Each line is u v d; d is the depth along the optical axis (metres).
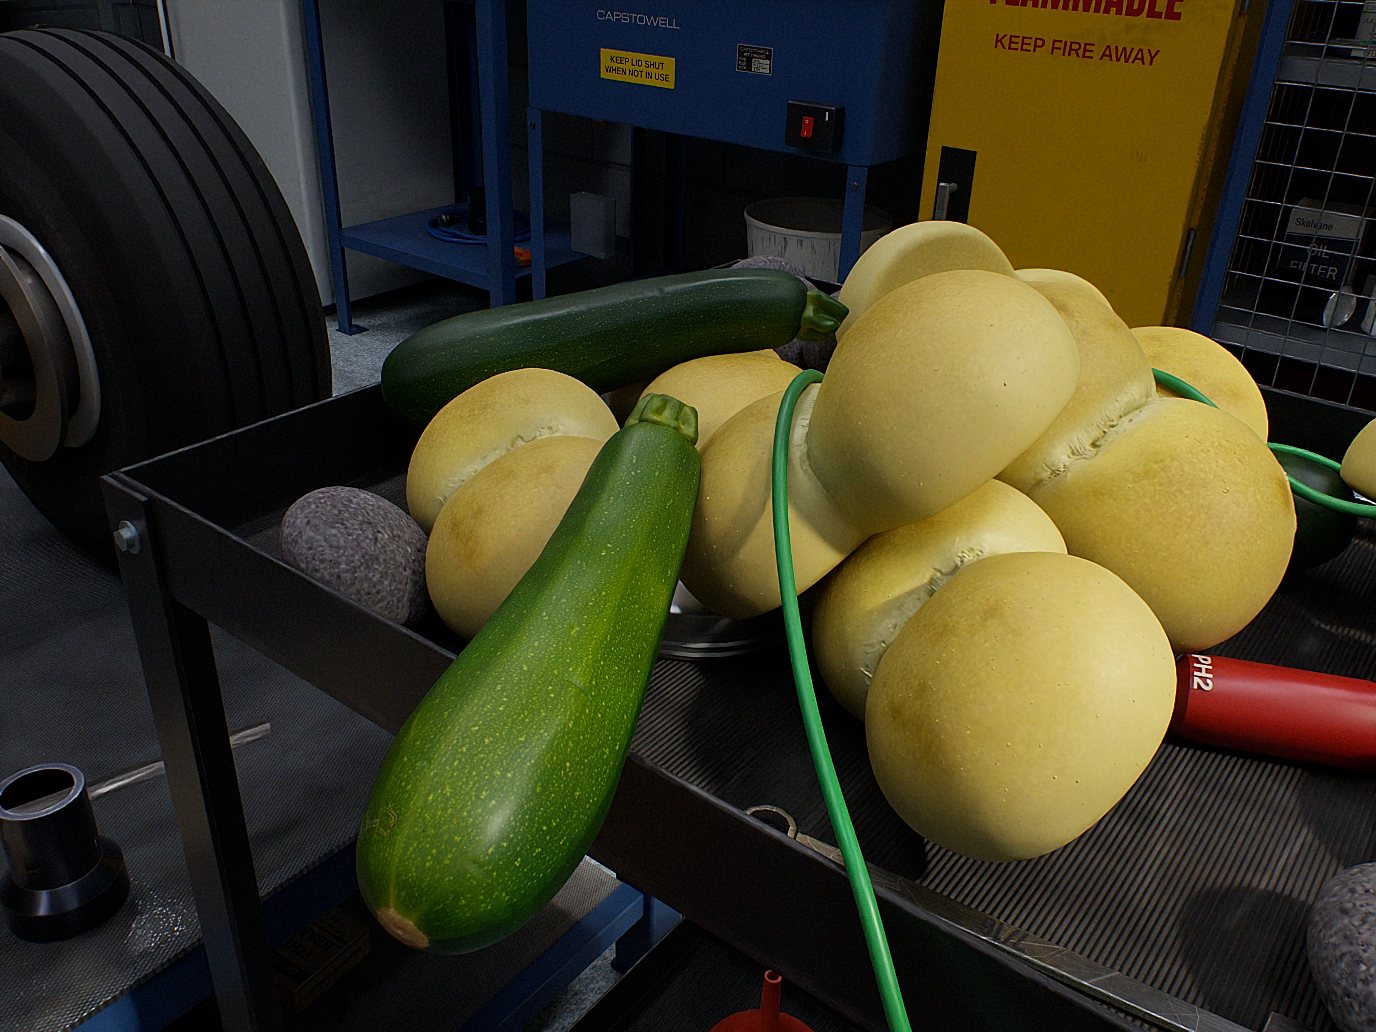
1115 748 0.277
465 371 0.489
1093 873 0.330
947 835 0.297
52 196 0.812
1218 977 0.299
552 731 0.253
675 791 0.299
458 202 3.244
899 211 2.440
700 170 2.709
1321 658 0.430
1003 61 1.745
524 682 0.260
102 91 0.816
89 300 0.828
